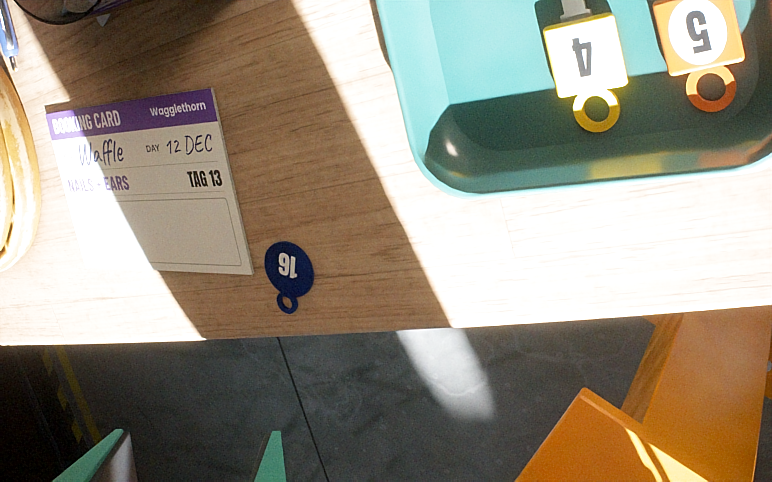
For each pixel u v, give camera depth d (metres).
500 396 1.423
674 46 0.251
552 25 0.270
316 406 1.663
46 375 2.195
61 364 2.122
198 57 0.361
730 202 0.266
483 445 1.480
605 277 0.299
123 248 0.429
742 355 0.695
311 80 0.334
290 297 0.378
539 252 0.309
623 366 1.284
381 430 1.594
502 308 0.325
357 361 1.563
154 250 0.416
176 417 1.926
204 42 0.356
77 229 0.445
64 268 0.468
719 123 0.256
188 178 0.386
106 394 2.055
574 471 0.474
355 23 0.315
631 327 1.255
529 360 1.369
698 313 0.731
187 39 0.360
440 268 0.334
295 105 0.342
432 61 0.299
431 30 0.296
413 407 1.532
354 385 1.589
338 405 1.630
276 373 1.689
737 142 0.252
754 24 0.240
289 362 1.658
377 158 0.331
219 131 0.366
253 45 0.343
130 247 0.426
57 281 0.477
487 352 1.406
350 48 0.320
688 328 0.698
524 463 1.447
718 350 0.685
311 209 0.357
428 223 0.329
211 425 1.866
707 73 0.253
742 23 0.242
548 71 0.279
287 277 0.375
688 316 0.718
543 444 0.480
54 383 2.177
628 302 0.297
